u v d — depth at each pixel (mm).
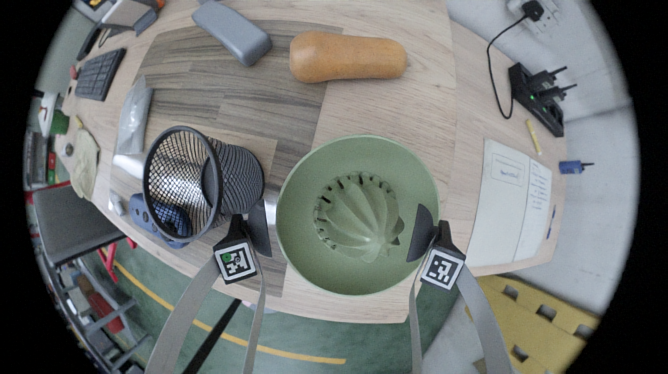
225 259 76
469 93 333
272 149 198
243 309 875
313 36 146
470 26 341
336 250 173
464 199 323
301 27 205
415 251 95
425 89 211
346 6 211
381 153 164
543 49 226
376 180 177
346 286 149
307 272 146
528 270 498
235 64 199
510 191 320
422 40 215
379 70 175
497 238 316
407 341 916
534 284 420
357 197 131
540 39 206
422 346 919
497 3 210
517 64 295
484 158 327
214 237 191
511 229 315
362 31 210
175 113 193
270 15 205
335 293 138
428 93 211
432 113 210
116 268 793
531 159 322
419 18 217
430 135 209
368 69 172
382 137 144
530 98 293
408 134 207
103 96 171
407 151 146
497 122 336
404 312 200
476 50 343
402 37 213
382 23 213
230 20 163
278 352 868
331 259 169
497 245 315
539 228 320
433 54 215
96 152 167
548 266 381
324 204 167
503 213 319
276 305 192
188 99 194
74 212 172
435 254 78
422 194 162
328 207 162
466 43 342
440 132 210
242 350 852
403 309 200
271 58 202
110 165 181
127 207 182
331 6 210
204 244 190
